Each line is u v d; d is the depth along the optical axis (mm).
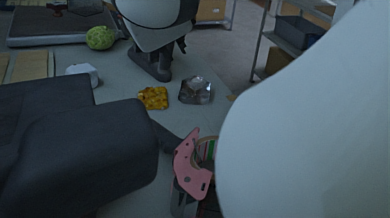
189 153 492
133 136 219
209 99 748
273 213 116
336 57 142
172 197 438
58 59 779
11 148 359
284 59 2227
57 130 213
